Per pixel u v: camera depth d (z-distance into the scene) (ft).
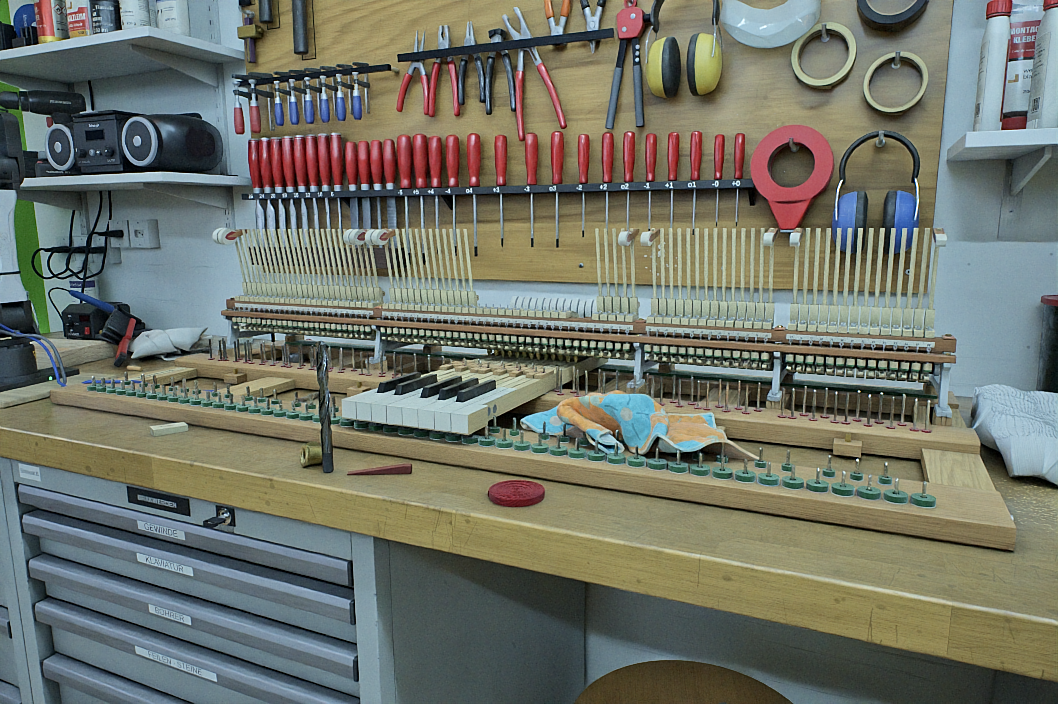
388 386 3.236
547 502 2.509
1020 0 3.263
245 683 3.166
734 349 3.643
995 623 1.806
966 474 2.574
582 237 4.671
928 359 3.050
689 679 3.641
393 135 5.138
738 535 2.237
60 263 7.024
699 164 4.200
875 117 3.867
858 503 2.274
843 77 3.849
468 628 3.471
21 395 3.978
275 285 4.658
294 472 2.827
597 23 4.336
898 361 3.120
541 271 4.831
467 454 2.840
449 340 4.151
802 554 2.107
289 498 2.762
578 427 2.903
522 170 4.769
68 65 5.765
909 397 3.584
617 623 5.104
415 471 2.828
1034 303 3.761
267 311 4.793
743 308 3.450
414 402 3.023
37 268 7.115
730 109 4.166
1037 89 2.997
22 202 6.947
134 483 3.140
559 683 4.669
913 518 2.196
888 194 3.717
